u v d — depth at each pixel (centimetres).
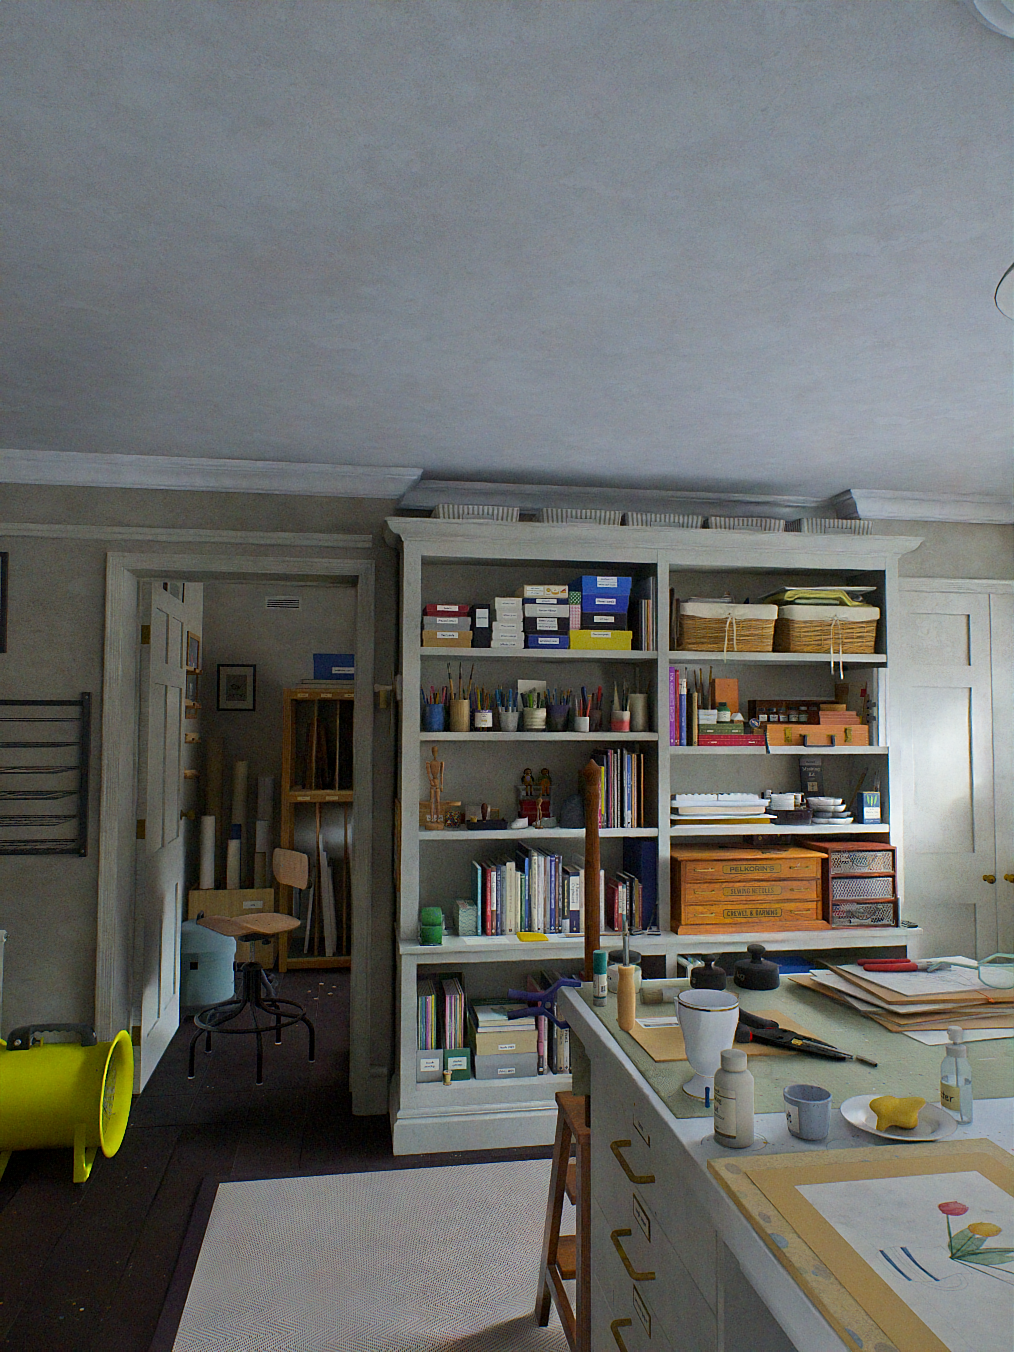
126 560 351.1
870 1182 106.5
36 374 265.0
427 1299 241.3
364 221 183.1
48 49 136.3
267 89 144.8
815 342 240.8
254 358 252.7
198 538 355.8
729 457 346.0
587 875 196.2
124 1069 329.9
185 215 181.1
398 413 297.7
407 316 226.1
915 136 155.9
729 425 308.6
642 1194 144.6
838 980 184.3
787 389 274.9
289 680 623.8
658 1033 159.4
